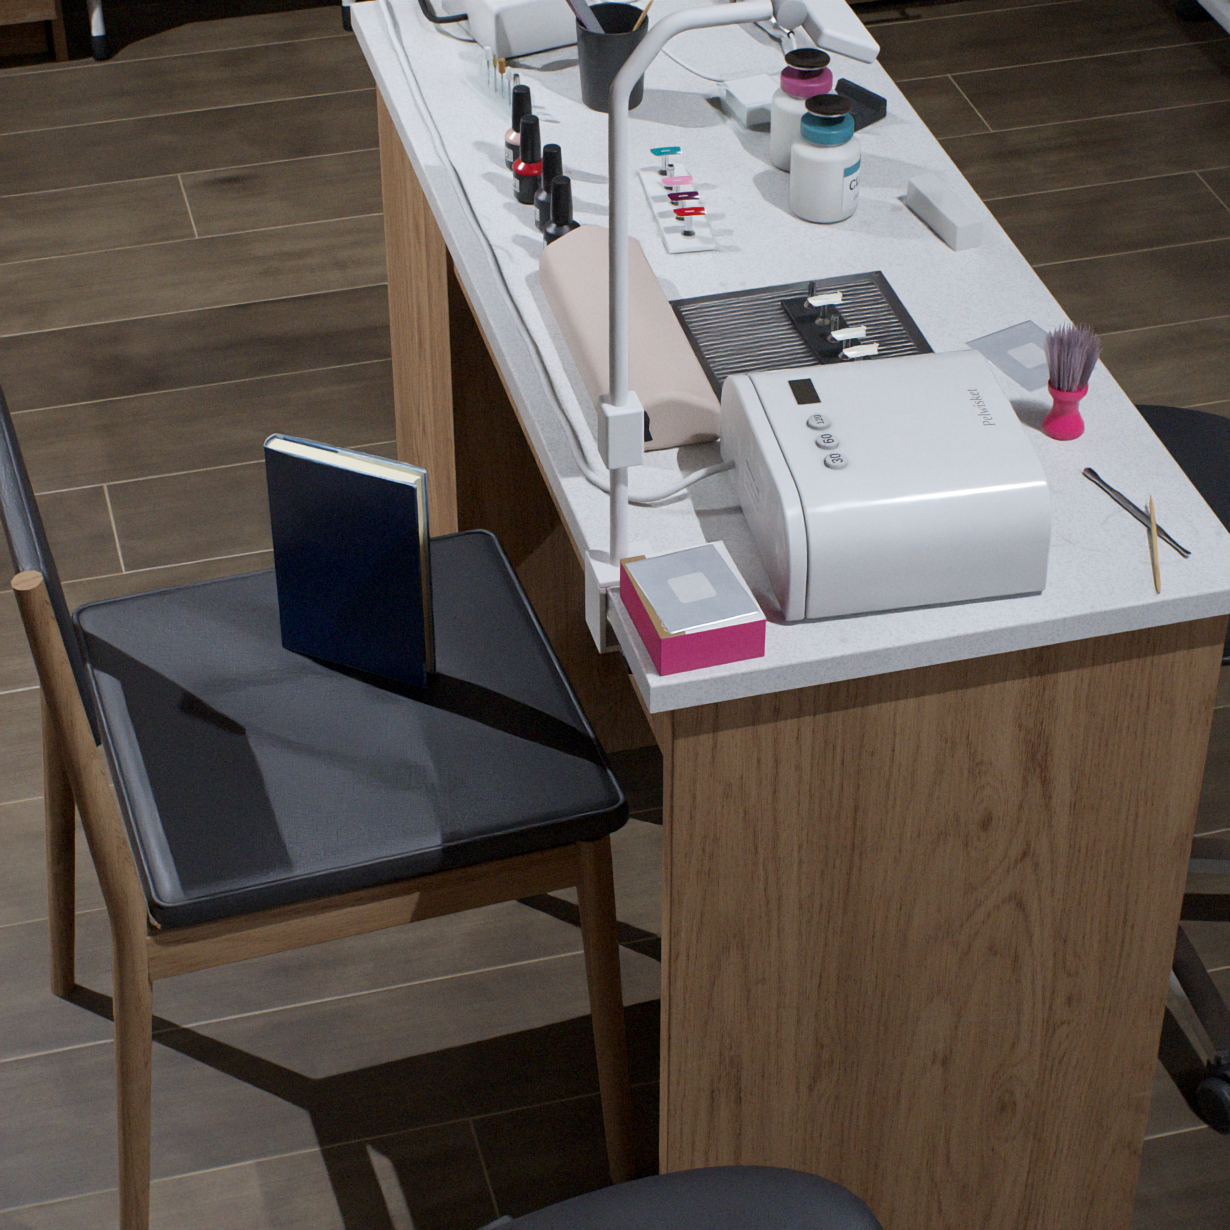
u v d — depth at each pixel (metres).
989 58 4.494
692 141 2.697
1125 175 4.195
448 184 2.633
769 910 2.235
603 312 2.364
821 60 2.605
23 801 3.105
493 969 2.899
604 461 2.091
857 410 2.157
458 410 2.842
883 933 2.284
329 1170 2.689
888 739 2.158
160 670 2.538
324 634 2.527
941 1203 2.509
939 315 2.450
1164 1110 2.745
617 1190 1.995
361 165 4.227
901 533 2.078
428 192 2.648
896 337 2.424
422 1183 2.676
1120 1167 2.545
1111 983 2.393
